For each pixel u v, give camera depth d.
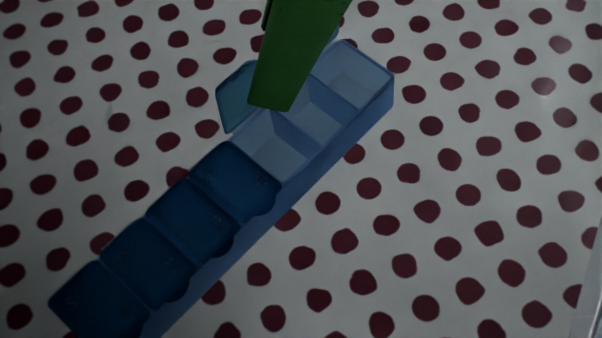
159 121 0.445
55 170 0.431
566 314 0.375
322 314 0.380
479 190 0.413
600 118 0.433
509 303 0.379
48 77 0.466
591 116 0.434
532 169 0.418
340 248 0.398
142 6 0.493
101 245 0.405
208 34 0.478
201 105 0.450
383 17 0.479
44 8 0.496
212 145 0.435
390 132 0.434
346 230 0.403
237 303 0.385
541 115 0.436
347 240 0.400
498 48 0.462
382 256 0.395
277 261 0.396
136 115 0.448
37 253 0.404
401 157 0.425
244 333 0.377
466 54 0.461
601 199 0.407
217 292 0.389
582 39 0.463
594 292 0.381
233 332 0.377
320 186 0.418
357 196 0.413
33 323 0.384
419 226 0.403
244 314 0.382
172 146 0.436
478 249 0.395
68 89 0.460
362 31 0.474
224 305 0.385
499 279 0.386
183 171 0.427
